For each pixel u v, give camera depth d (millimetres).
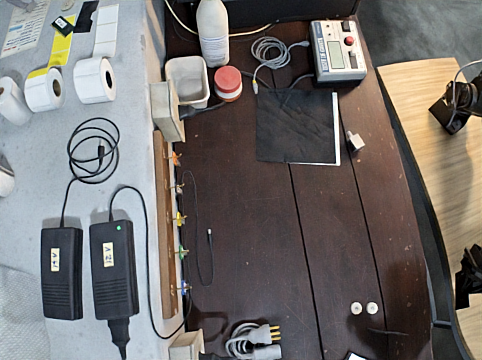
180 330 558
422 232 1454
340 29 715
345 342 583
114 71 537
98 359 406
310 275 620
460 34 1830
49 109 491
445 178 748
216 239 638
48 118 511
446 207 727
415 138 778
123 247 421
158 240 473
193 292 609
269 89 730
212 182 673
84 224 462
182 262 669
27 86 457
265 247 634
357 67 684
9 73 541
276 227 646
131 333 419
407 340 579
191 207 657
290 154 690
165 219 482
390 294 609
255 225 647
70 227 429
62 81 515
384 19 1819
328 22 721
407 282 615
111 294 403
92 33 561
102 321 423
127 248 422
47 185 478
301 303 604
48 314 392
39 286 433
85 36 560
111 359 407
